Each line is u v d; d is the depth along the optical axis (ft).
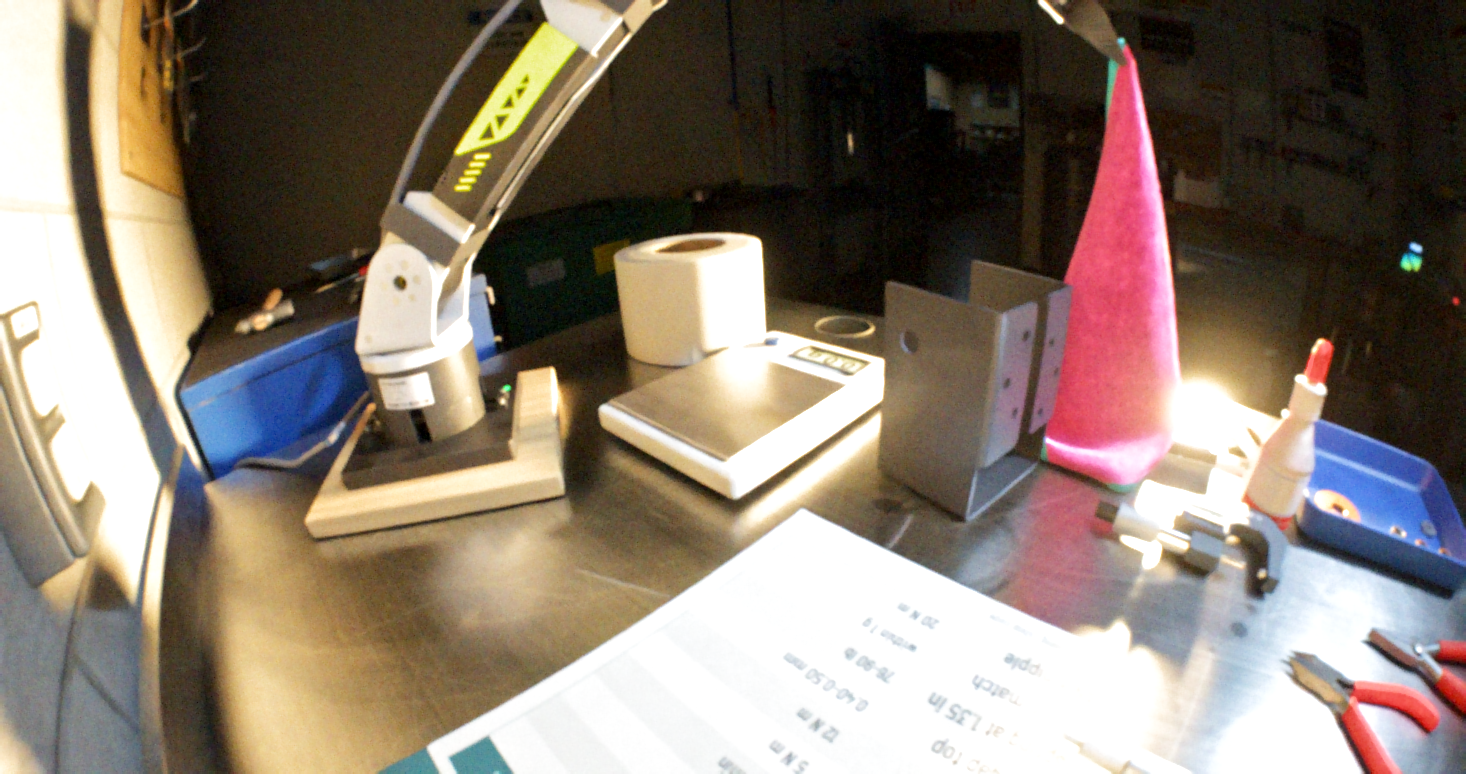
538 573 0.962
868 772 0.570
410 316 1.122
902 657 0.738
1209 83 8.228
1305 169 7.077
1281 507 0.724
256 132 3.933
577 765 0.600
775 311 2.283
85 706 0.228
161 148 1.519
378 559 0.982
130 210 1.080
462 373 1.252
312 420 1.859
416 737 0.611
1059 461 1.097
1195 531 0.773
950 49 39.272
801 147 10.958
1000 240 19.003
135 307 1.071
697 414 1.287
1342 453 0.858
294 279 4.793
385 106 5.037
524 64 0.924
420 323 1.131
